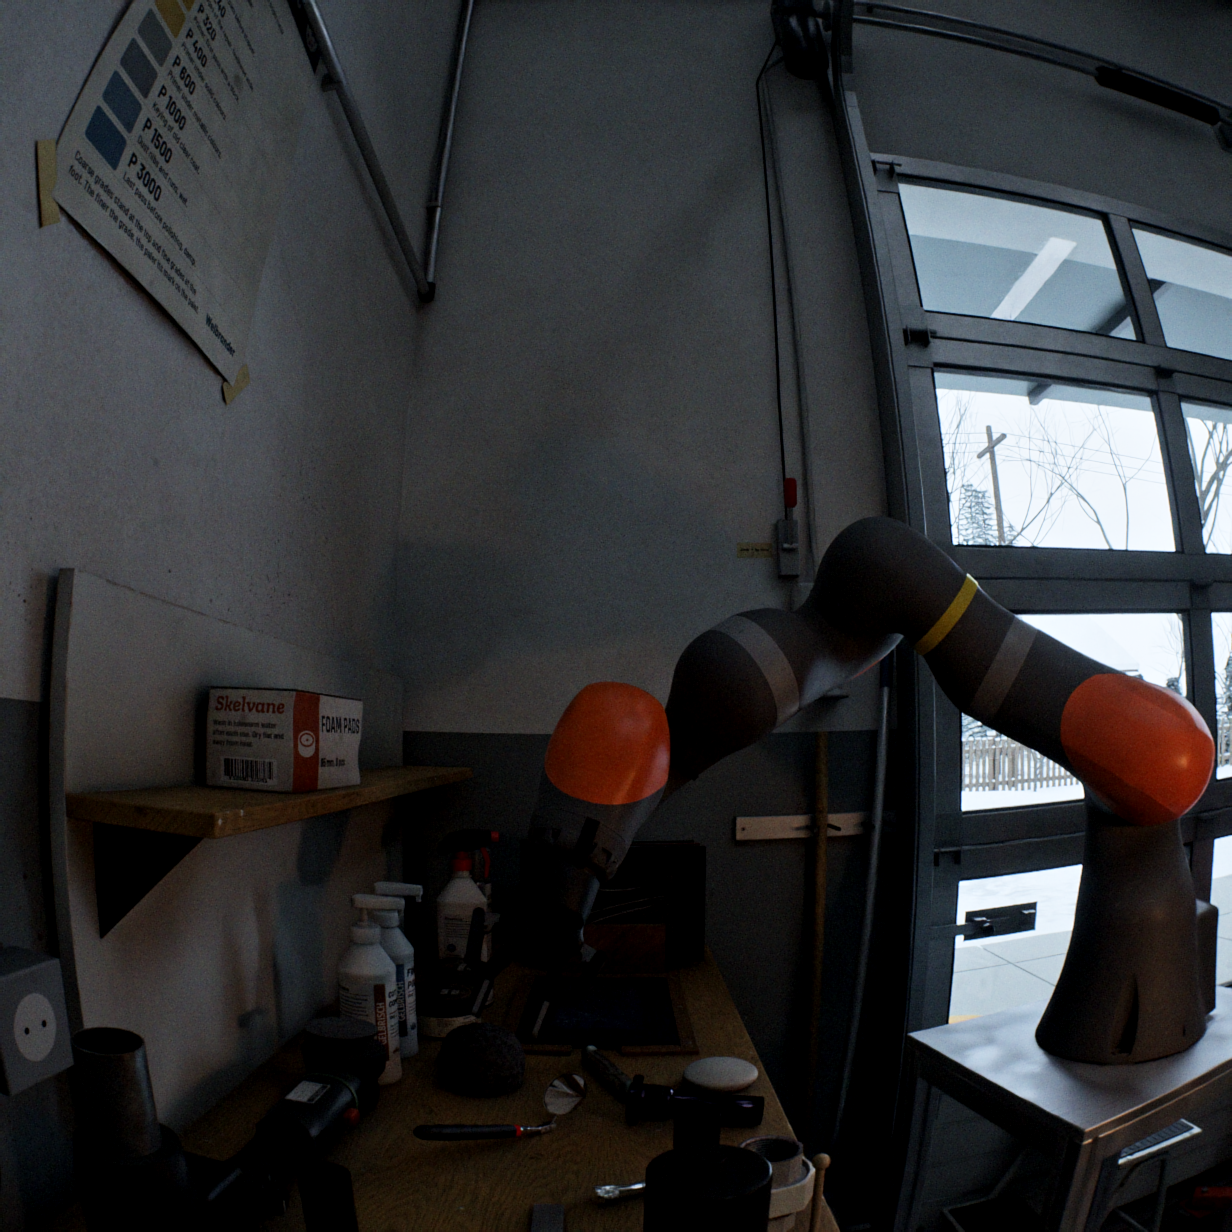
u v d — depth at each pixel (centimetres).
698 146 177.3
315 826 103.4
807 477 161.4
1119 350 162.3
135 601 61.2
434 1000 93.7
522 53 183.9
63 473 53.8
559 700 156.6
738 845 151.6
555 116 179.5
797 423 165.1
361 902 81.0
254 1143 48.9
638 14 186.3
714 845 151.7
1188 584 152.9
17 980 37.9
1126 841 83.1
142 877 52.1
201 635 73.5
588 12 186.6
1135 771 74.5
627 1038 93.2
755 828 150.5
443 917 119.5
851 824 150.3
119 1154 23.7
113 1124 23.9
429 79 161.4
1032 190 170.4
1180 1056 65.4
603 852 78.6
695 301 169.9
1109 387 161.4
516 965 130.7
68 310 51.8
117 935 53.8
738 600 159.3
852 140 172.0
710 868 151.0
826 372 166.9
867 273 165.7
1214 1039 66.4
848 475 163.1
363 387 134.8
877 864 144.2
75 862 49.6
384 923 88.3
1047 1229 56.0
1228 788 145.1
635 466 163.9
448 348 168.9
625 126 178.6
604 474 163.7
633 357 167.8
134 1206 22.4
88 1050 26.4
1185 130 182.4
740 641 89.2
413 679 157.6
